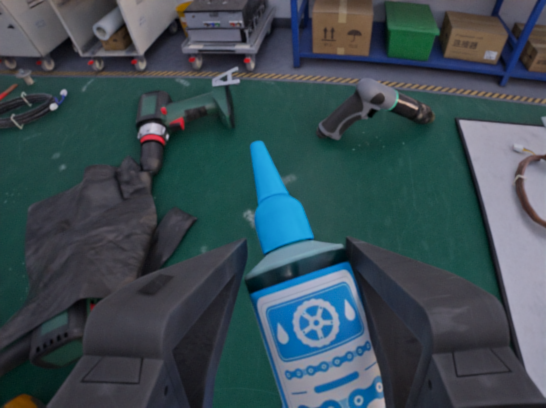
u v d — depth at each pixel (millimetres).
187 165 618
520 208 520
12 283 461
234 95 755
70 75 2347
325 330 103
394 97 584
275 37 2542
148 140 598
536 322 398
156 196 571
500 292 431
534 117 688
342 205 550
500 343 65
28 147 668
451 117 689
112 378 58
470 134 640
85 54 2212
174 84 797
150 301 72
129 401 54
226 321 110
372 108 617
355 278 127
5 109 748
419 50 2006
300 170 602
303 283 109
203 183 588
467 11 2299
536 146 614
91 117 728
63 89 817
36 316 359
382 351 96
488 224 501
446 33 2055
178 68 2302
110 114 732
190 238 515
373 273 104
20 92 819
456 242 496
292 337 103
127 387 57
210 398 91
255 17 2134
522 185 527
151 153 581
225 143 653
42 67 2331
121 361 62
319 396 95
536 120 681
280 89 764
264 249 128
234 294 121
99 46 2240
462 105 716
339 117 601
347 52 2098
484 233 504
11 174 615
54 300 370
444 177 582
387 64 2250
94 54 2201
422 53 2019
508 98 1995
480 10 2273
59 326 351
